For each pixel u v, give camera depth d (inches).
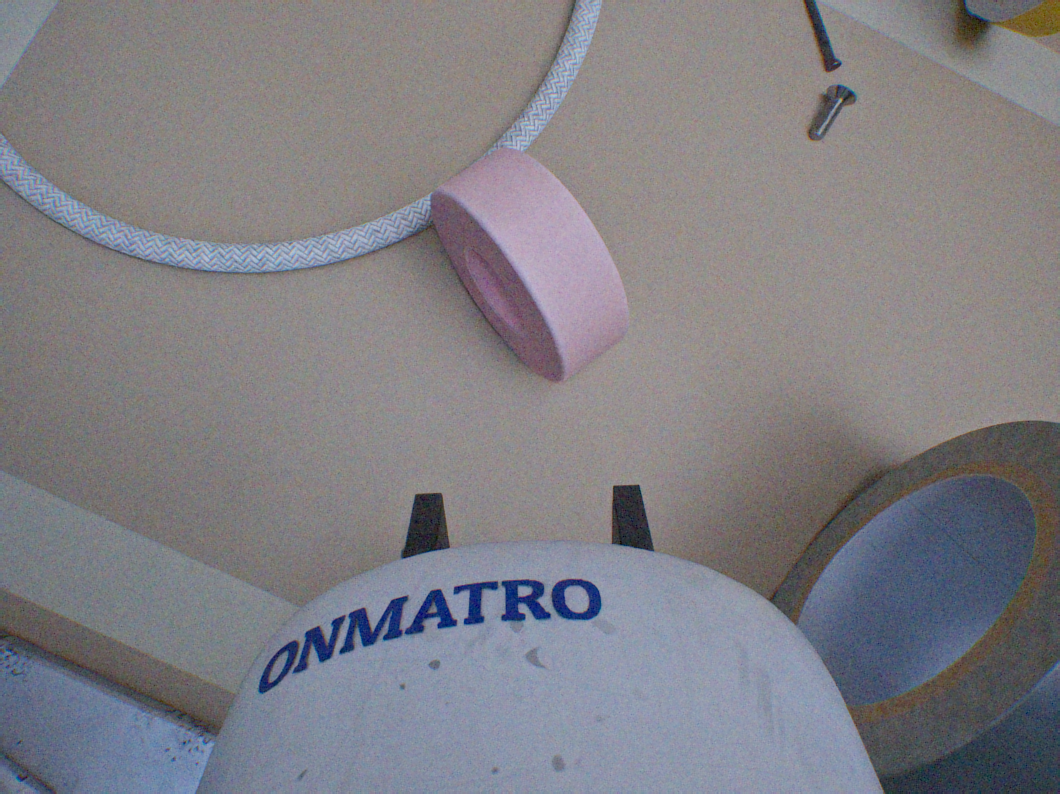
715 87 10.81
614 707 2.43
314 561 9.16
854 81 11.09
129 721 8.31
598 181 10.37
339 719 2.55
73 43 9.86
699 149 10.63
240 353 9.46
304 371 9.51
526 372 9.83
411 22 10.44
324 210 9.87
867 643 8.89
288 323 9.58
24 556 8.79
